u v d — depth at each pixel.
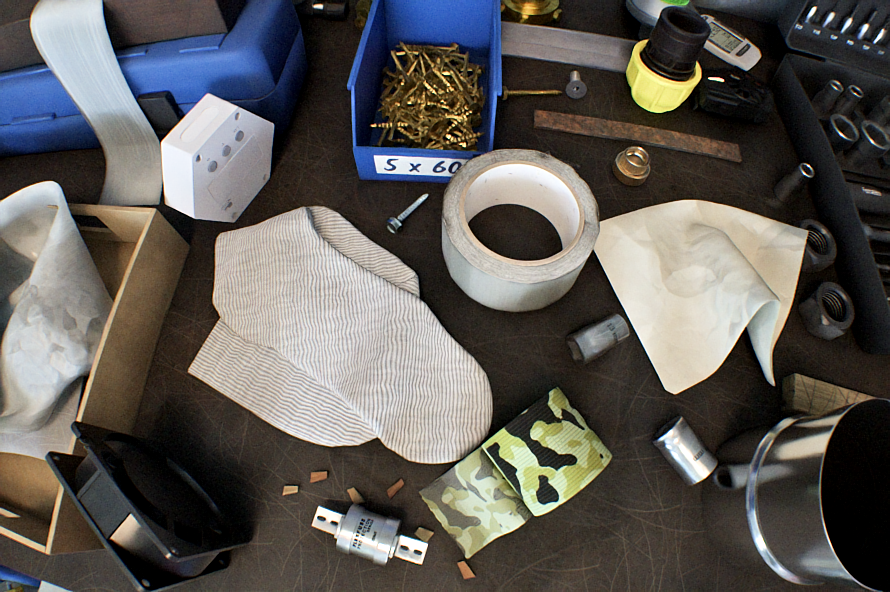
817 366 0.298
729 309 0.278
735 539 0.222
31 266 0.304
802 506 0.173
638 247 0.328
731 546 0.228
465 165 0.307
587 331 0.290
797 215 0.356
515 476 0.233
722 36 0.454
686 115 0.401
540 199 0.336
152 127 0.352
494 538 0.253
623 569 0.246
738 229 0.334
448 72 0.391
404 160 0.336
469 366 0.295
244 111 0.293
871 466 0.212
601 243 0.332
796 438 0.201
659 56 0.350
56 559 0.234
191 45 0.293
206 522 0.224
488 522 0.255
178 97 0.321
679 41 0.325
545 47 0.431
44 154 0.382
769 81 0.433
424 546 0.239
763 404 0.287
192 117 0.280
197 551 0.187
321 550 0.250
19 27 0.262
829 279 0.330
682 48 0.329
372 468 0.272
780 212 0.357
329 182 0.360
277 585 0.240
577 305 0.318
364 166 0.345
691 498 0.263
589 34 0.411
